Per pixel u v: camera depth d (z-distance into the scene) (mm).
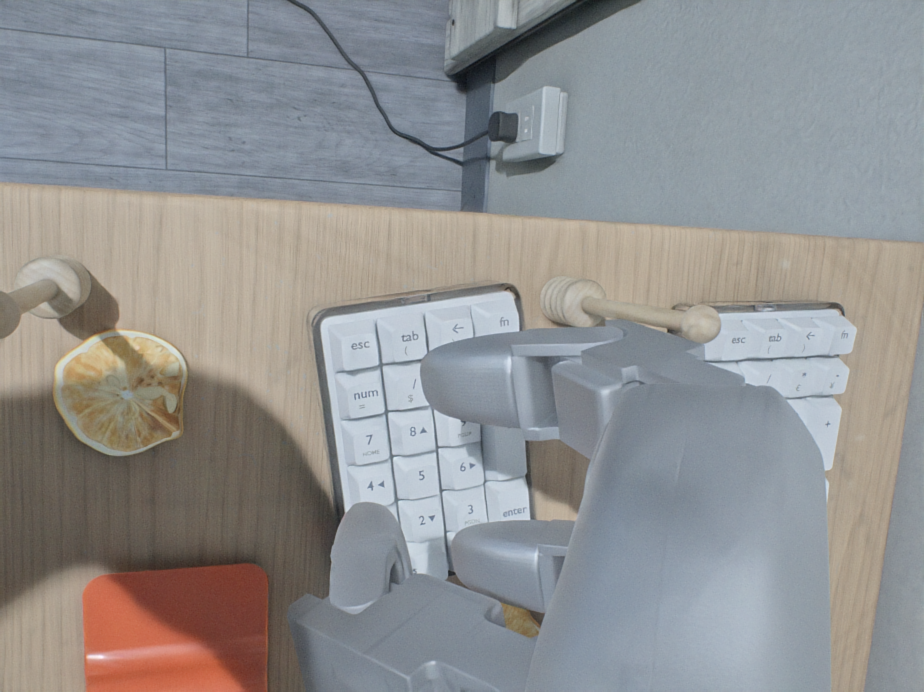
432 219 322
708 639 100
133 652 307
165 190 1076
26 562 298
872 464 420
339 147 1136
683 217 655
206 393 307
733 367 348
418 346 295
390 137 1156
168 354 297
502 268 335
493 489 327
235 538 321
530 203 961
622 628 104
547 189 914
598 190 796
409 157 1170
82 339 290
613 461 129
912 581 445
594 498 124
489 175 1099
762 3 562
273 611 332
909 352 414
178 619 311
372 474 305
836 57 496
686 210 651
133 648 307
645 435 132
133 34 1030
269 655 335
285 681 339
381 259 319
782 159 543
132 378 295
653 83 698
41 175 1026
